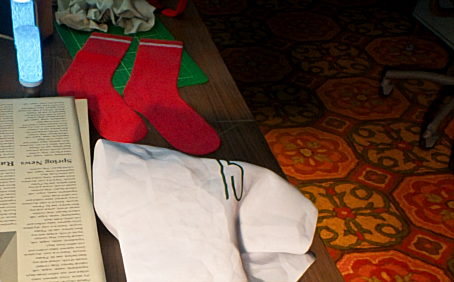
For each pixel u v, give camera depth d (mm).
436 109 2201
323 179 1902
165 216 509
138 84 817
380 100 2254
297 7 2887
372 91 2303
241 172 524
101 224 611
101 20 941
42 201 598
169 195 510
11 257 537
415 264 1621
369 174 1919
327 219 1758
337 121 2152
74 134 689
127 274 516
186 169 515
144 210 513
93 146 717
